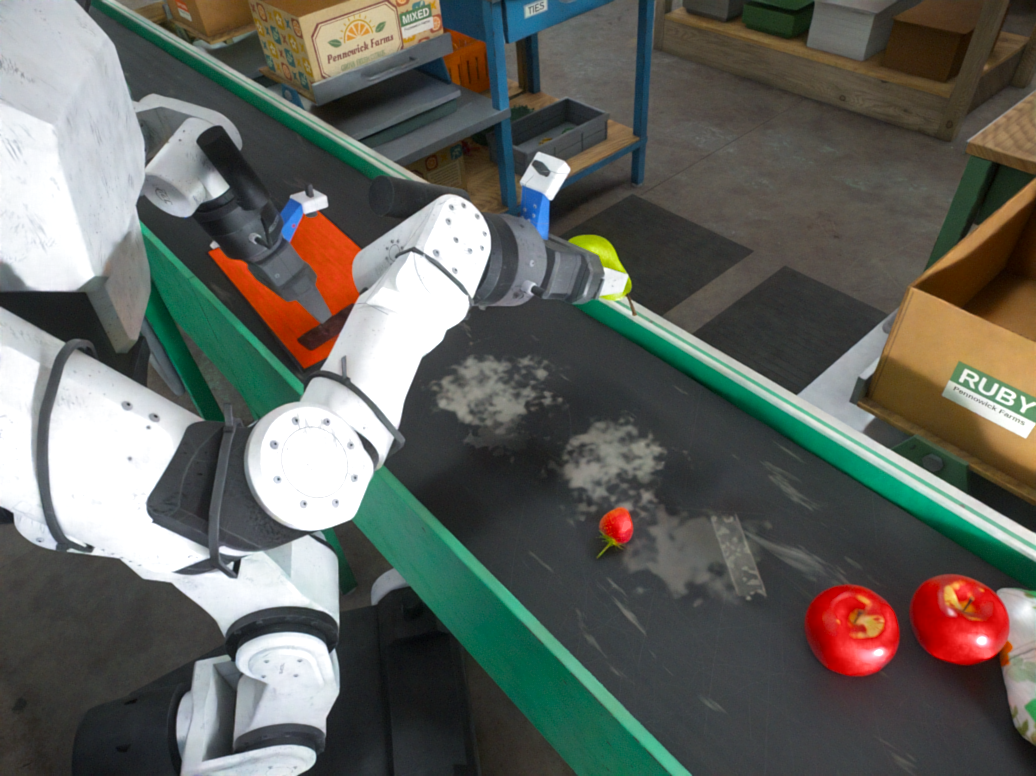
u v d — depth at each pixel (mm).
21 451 357
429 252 562
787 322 2217
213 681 1226
